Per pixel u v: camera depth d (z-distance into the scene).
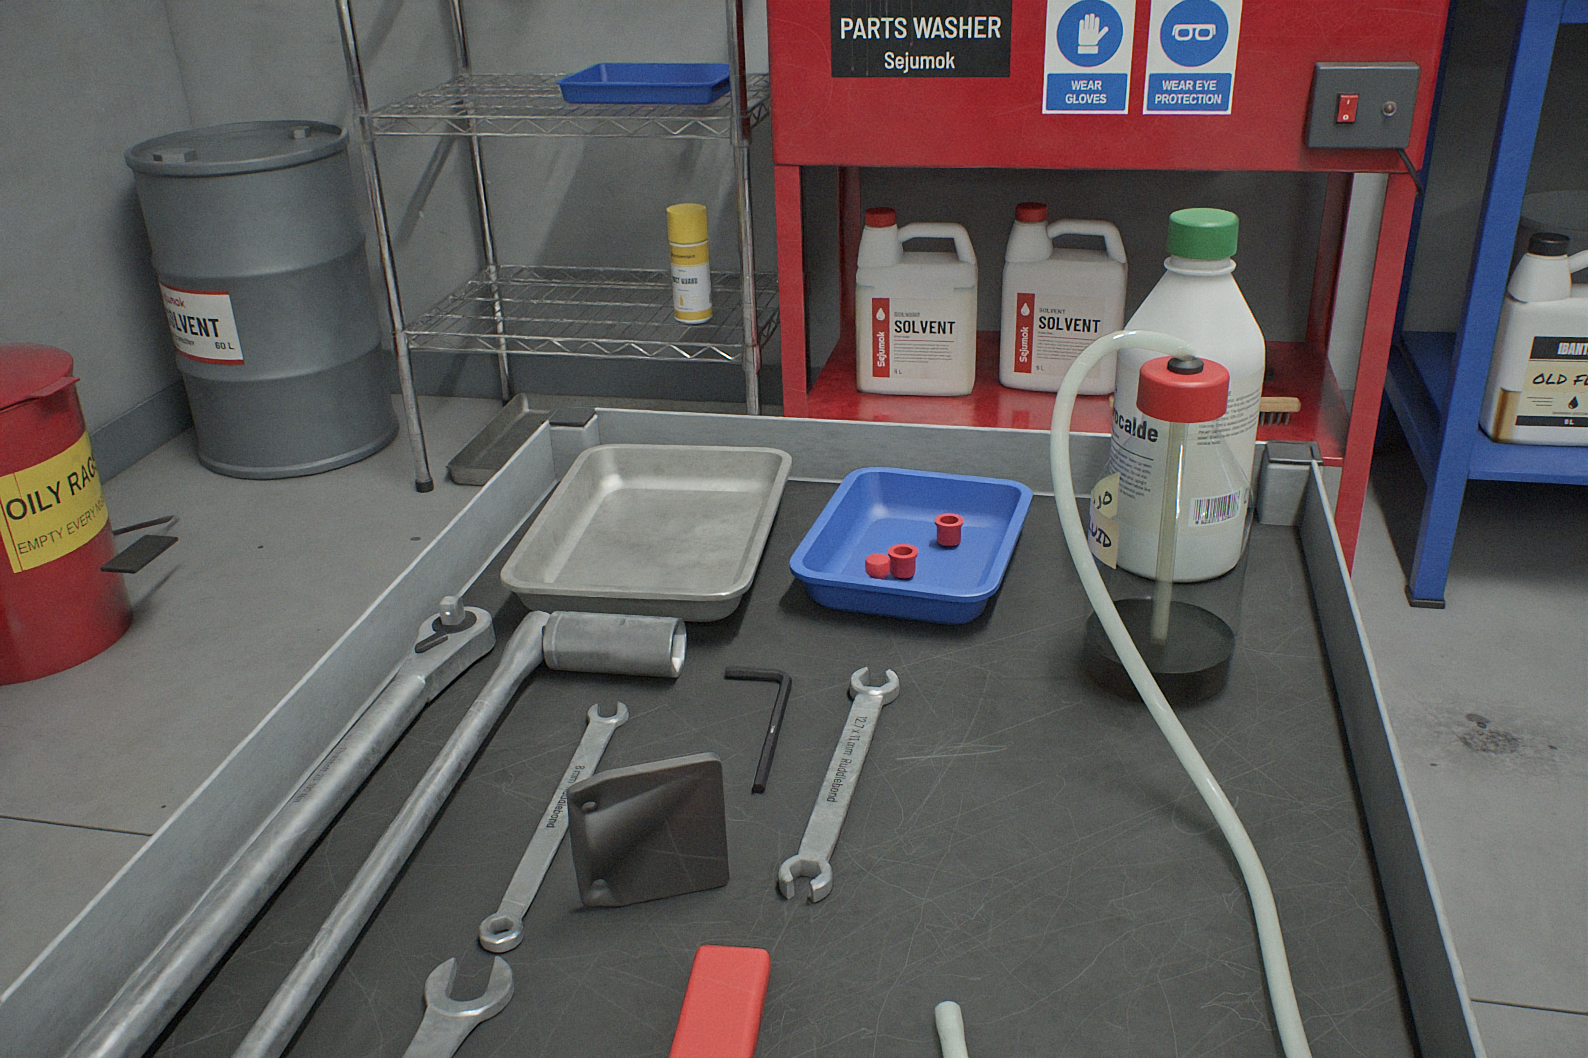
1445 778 1.682
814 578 0.702
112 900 0.492
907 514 0.811
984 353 2.434
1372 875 0.531
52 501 1.931
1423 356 2.333
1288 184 2.396
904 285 2.182
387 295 2.351
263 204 2.381
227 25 2.674
